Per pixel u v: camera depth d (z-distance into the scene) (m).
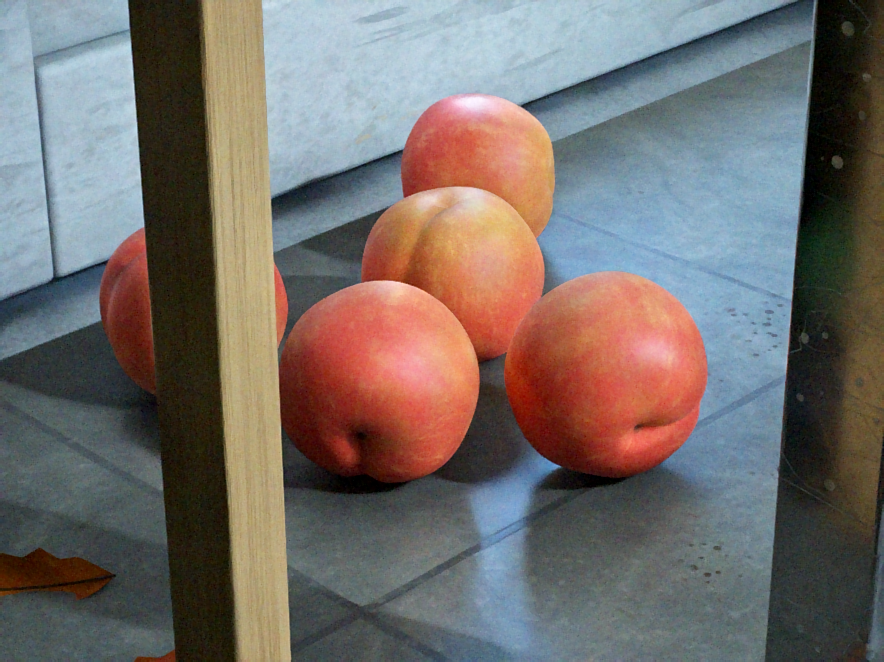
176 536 0.599
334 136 1.163
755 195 1.177
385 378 0.860
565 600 0.830
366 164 1.207
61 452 0.933
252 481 0.578
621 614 0.821
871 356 0.629
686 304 1.058
